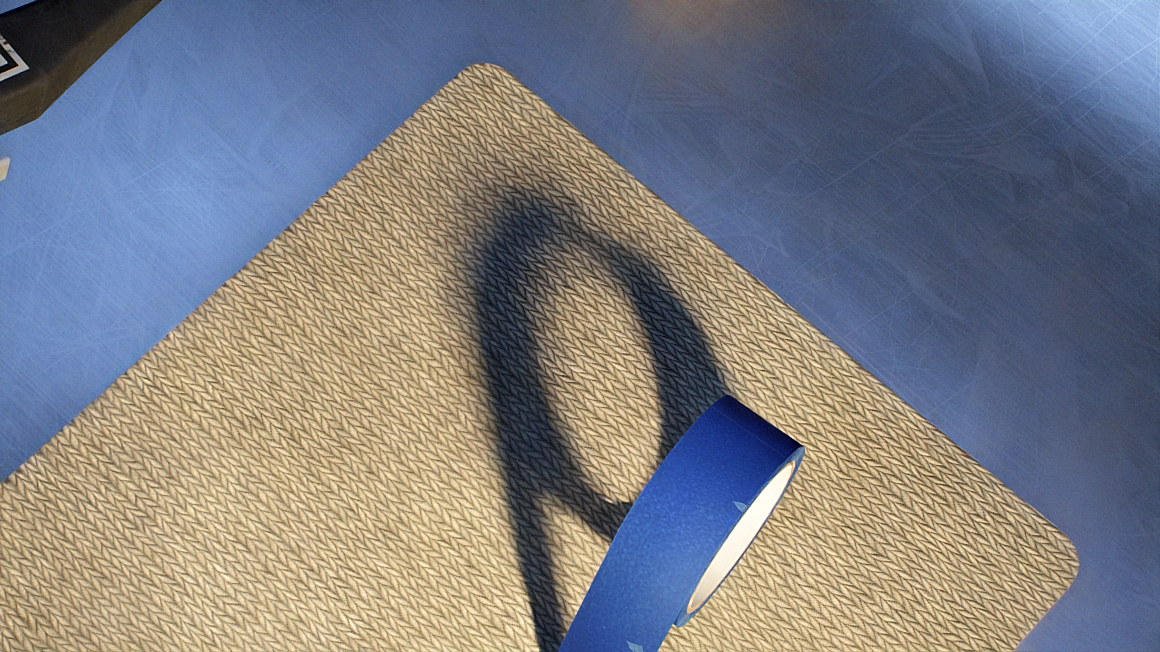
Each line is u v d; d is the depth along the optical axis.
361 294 0.797
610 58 0.842
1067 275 0.806
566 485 0.768
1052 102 0.836
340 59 0.841
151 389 0.781
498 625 0.747
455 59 0.841
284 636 0.745
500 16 0.849
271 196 0.817
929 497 0.767
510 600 0.751
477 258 0.803
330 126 0.829
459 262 0.803
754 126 0.830
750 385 0.784
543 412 0.779
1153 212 0.817
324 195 0.814
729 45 0.845
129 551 0.757
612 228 0.809
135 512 0.762
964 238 0.812
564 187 0.816
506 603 0.750
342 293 0.797
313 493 0.766
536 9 0.851
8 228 0.810
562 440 0.775
